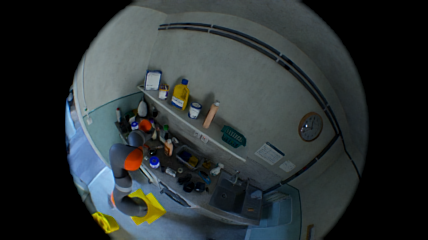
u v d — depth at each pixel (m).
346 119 0.299
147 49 0.687
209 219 1.193
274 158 0.884
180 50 0.694
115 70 0.470
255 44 0.493
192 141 1.181
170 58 0.766
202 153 1.220
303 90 0.508
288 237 0.371
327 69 0.242
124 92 0.783
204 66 0.718
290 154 0.792
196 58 0.700
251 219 0.739
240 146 0.840
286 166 0.869
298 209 0.678
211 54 0.646
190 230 0.898
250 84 0.670
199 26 0.516
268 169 0.975
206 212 0.890
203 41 0.598
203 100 0.879
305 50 0.309
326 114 0.442
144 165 0.771
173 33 0.598
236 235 1.006
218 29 0.503
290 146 0.759
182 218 1.034
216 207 0.769
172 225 0.851
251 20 0.366
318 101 0.447
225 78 0.715
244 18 0.375
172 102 0.813
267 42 0.448
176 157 0.991
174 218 0.973
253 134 0.857
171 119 1.144
